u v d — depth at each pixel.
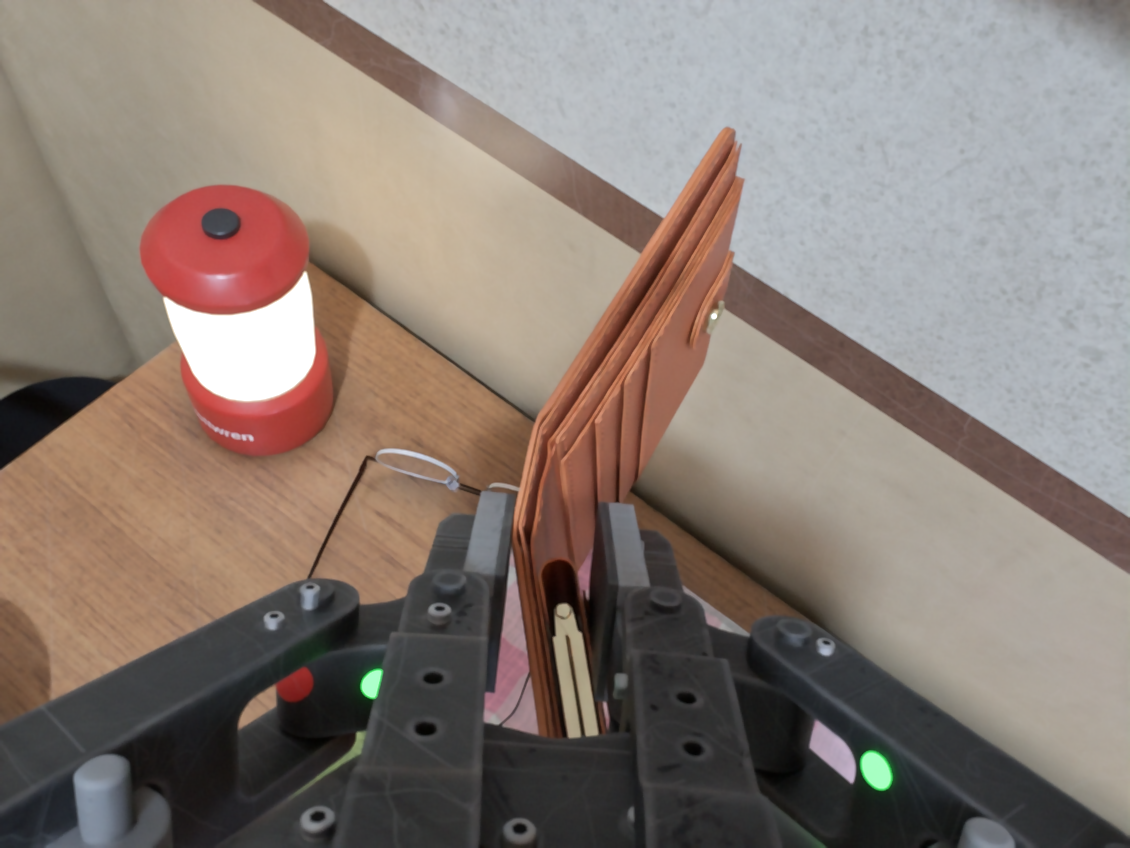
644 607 0.128
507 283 0.525
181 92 0.605
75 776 0.086
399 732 0.089
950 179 0.315
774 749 0.123
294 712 0.121
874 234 0.349
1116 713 0.455
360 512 0.535
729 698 0.100
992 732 0.536
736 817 0.078
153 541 0.504
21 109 0.803
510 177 0.458
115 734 0.091
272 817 0.085
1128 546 0.378
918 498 0.436
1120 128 0.270
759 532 0.542
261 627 0.113
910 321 0.367
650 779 0.086
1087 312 0.317
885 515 0.460
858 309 0.379
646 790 0.081
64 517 0.503
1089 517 0.380
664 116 0.372
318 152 0.552
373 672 0.121
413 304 0.610
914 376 0.386
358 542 0.525
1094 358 0.328
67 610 0.477
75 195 0.870
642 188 0.408
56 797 0.085
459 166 0.477
